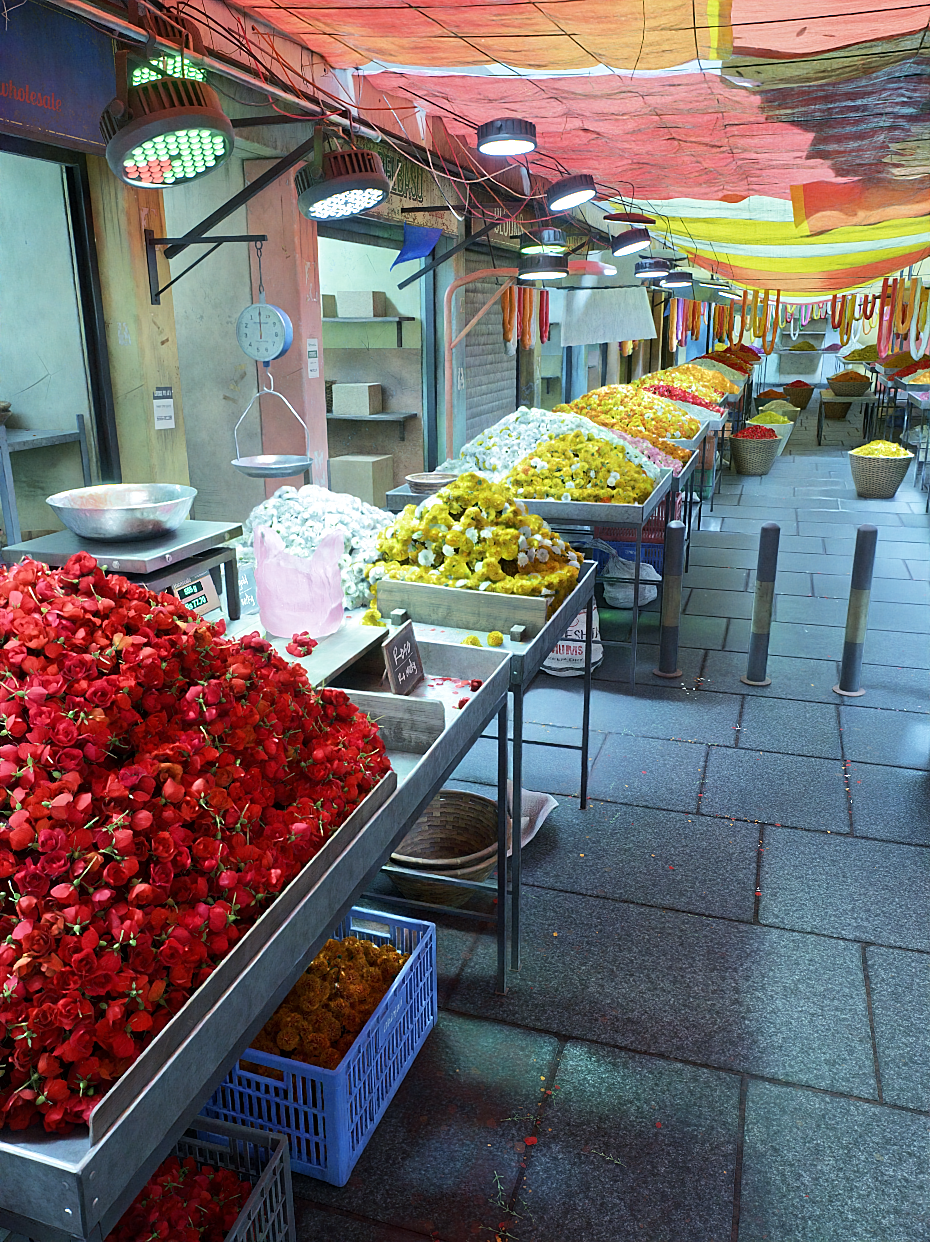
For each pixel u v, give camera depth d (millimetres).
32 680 1266
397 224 5401
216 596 2350
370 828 1558
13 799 1172
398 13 3141
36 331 3525
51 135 2879
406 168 5462
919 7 3012
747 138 5261
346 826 1453
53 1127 1051
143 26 2468
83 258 3378
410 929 2424
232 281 4553
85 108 3007
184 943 1171
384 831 1620
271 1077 2027
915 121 4801
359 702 1985
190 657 1486
